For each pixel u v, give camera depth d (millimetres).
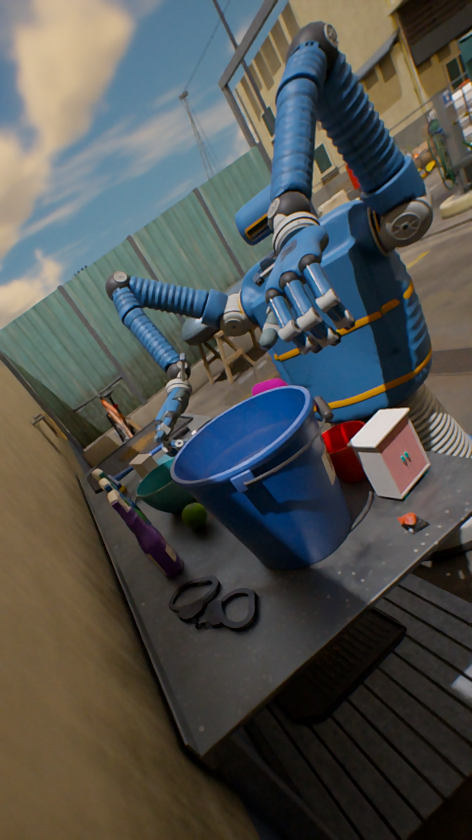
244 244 5631
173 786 450
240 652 658
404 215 1032
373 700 972
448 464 714
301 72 794
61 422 5422
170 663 732
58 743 321
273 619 672
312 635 604
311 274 626
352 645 1108
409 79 13608
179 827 394
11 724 289
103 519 1548
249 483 592
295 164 771
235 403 4306
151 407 5716
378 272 1158
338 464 804
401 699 938
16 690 324
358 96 889
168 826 377
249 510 650
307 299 641
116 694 498
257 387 899
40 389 5257
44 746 303
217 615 742
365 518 730
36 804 255
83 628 567
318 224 749
